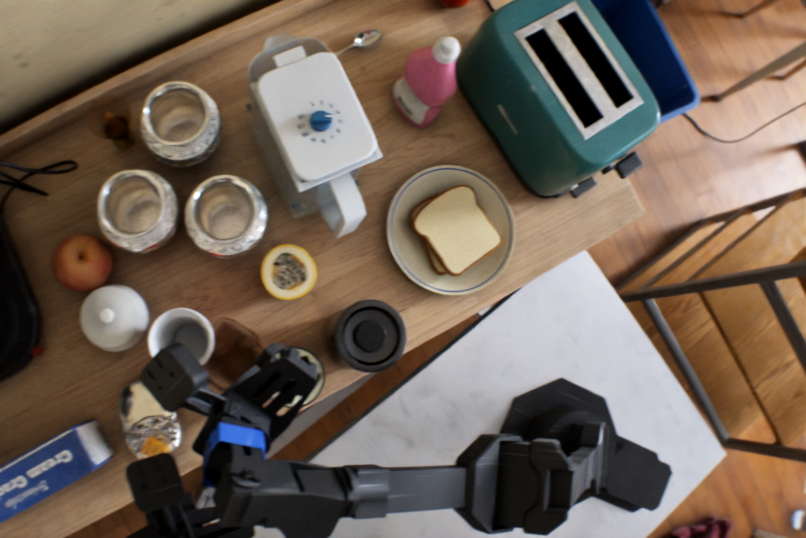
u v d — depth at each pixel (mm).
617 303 1141
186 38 977
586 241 1052
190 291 933
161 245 873
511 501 695
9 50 741
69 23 766
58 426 877
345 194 793
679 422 1140
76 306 900
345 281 975
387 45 1027
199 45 928
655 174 2062
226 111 970
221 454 574
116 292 847
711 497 1981
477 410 1075
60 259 831
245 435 576
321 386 801
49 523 858
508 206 1012
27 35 736
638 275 1949
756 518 2005
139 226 926
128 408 877
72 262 833
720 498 1987
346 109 769
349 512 589
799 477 2053
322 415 1659
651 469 1063
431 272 990
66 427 879
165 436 872
